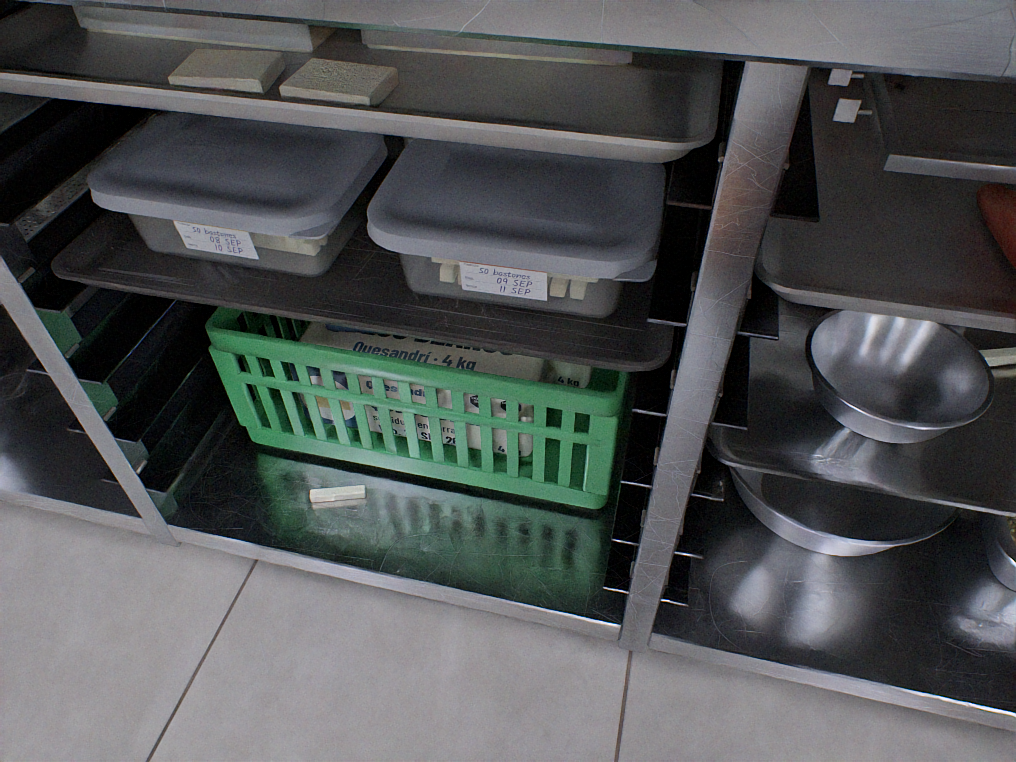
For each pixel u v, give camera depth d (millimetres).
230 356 821
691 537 661
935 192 564
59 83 479
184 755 848
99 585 1000
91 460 933
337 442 893
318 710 880
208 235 627
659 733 856
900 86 685
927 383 643
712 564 818
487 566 820
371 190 741
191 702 889
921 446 614
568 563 821
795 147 450
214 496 892
